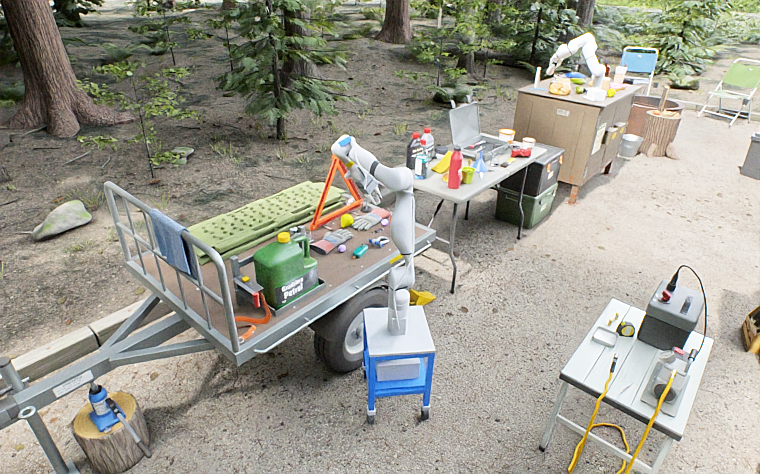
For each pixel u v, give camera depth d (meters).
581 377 1.846
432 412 2.264
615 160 5.428
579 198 4.472
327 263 2.268
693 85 8.693
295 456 2.042
